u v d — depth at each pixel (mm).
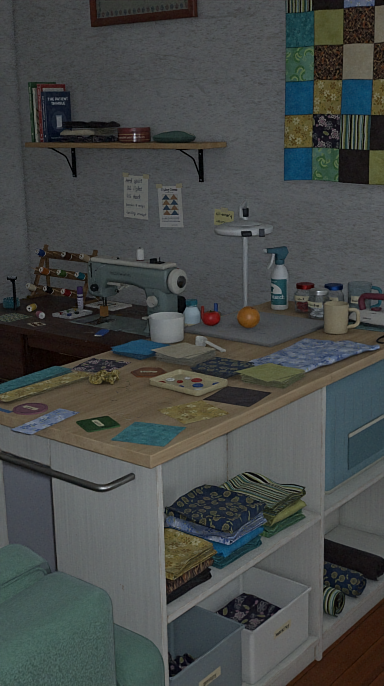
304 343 2701
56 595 1526
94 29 3635
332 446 2603
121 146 3452
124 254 3784
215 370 2399
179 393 2259
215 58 3301
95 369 2483
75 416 2108
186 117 3438
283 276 3123
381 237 3033
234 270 3444
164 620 2006
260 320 2955
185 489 2537
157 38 3447
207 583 2151
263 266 3357
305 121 3085
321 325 2872
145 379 2383
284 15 3090
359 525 3243
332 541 3007
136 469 1951
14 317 3594
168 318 2817
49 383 2338
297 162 3133
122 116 3636
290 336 2743
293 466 2530
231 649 2276
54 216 4002
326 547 2982
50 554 3118
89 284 3467
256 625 2534
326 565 2852
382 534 3190
